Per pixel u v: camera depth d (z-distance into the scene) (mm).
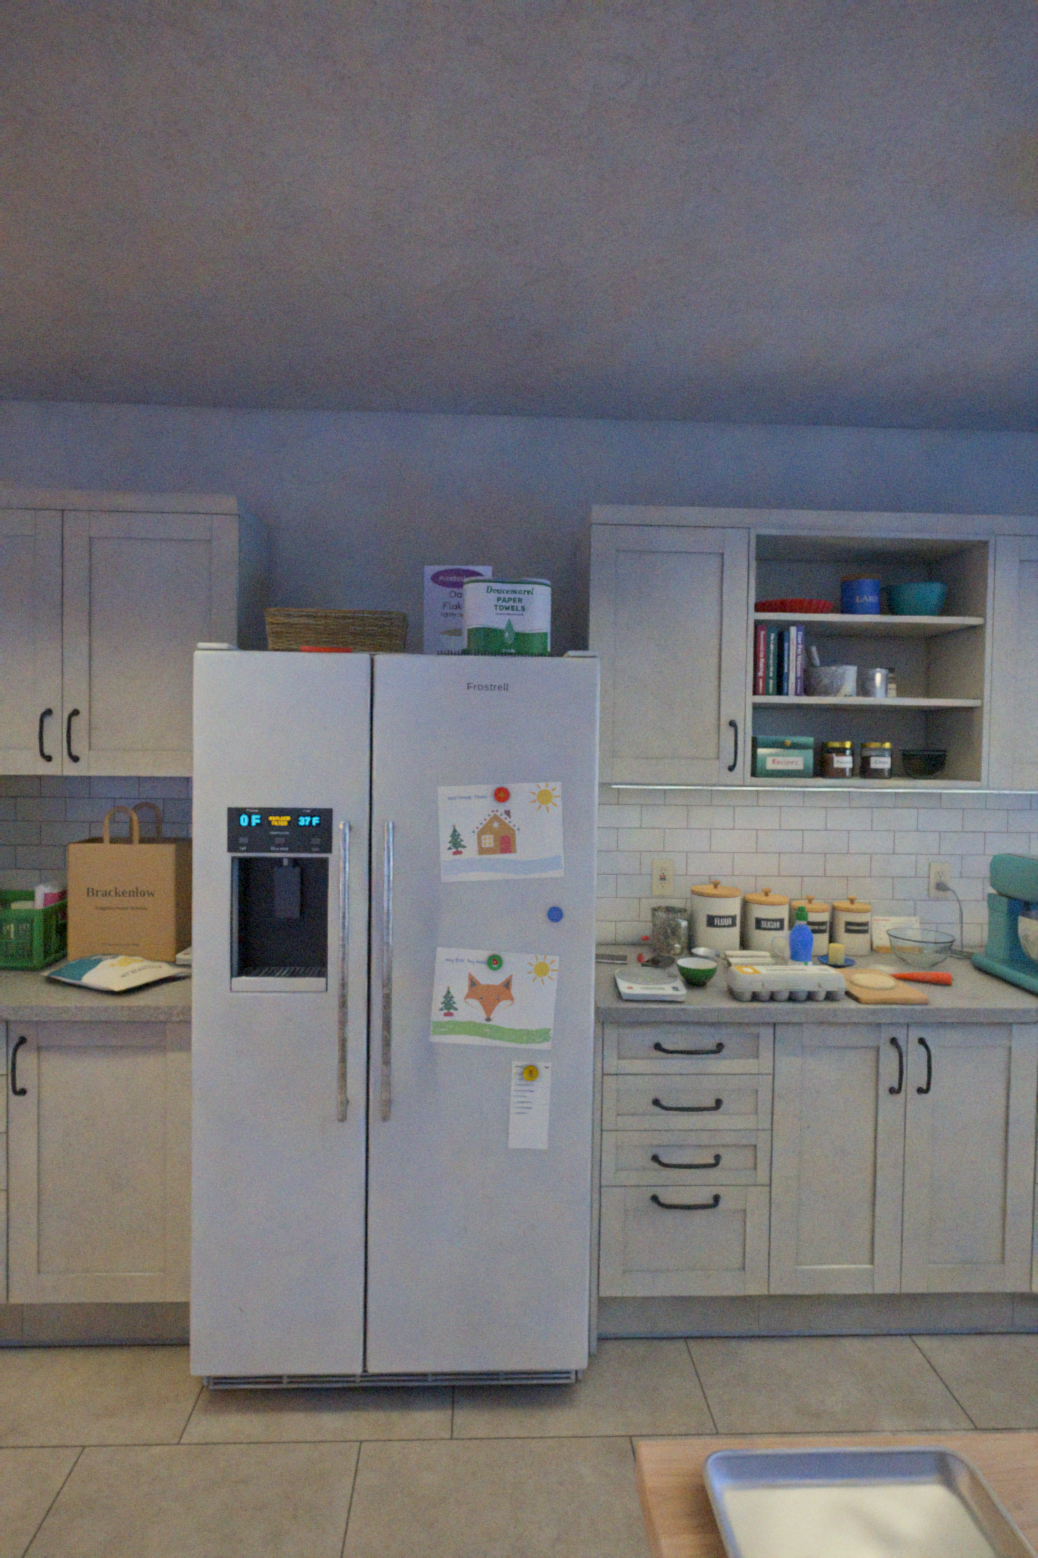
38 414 2551
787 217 1617
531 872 1857
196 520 2247
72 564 2236
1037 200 1556
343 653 1833
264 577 2534
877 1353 2111
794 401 2468
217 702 1819
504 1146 1872
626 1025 2069
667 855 2664
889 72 1268
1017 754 2365
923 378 2303
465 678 1839
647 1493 706
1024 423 2605
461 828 1848
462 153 1455
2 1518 1628
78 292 1927
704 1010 2035
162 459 2570
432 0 1157
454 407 2550
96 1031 2017
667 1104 2087
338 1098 1795
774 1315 2172
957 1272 2122
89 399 2532
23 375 2371
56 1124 2027
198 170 1509
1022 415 2544
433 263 1789
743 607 2313
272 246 1737
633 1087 2074
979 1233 2129
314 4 1166
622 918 2664
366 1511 1655
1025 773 2359
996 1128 2123
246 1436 1830
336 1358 1870
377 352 2199
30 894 2536
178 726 2268
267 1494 1689
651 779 2316
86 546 2237
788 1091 2090
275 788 1829
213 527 2249
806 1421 1894
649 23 1189
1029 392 2382
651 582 2309
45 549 2233
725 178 1509
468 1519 1641
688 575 2312
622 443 2625
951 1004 2084
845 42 1216
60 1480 1714
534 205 1592
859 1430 1871
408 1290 1873
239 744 1824
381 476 2598
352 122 1387
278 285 1884
